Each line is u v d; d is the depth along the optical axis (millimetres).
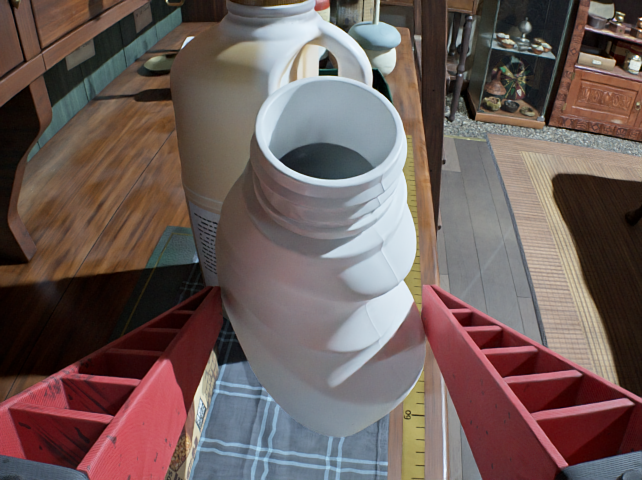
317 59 303
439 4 994
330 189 72
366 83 257
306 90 84
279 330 117
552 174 2204
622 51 2414
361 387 123
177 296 406
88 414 66
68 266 429
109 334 371
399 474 291
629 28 2361
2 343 353
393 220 88
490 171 2206
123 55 798
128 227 476
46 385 74
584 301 1570
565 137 2544
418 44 1331
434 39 1052
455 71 2479
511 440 68
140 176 547
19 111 309
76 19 329
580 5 2102
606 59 2302
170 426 87
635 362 1352
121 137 619
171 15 974
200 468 289
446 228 1874
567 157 2341
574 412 65
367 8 845
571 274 1675
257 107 239
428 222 493
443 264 1717
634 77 2318
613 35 2171
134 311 392
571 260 1734
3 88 261
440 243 1805
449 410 1266
